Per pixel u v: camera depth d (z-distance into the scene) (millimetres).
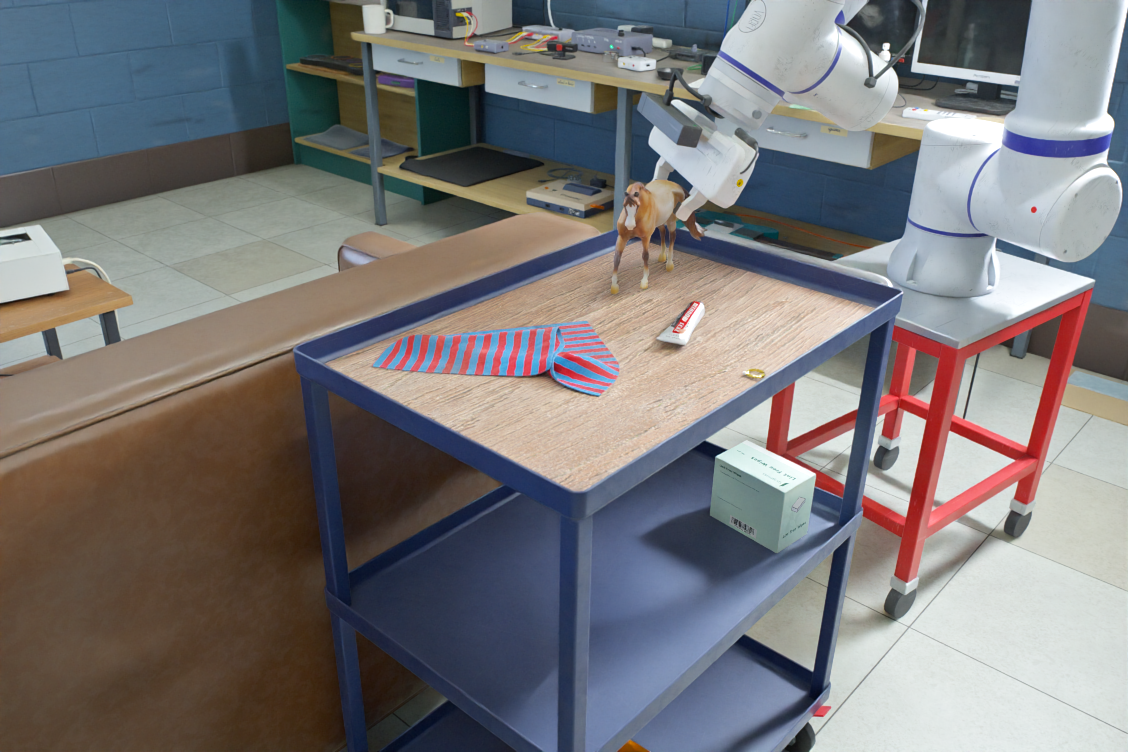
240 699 1239
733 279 1336
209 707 1205
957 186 1681
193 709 1188
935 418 1680
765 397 1030
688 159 1284
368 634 1175
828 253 2898
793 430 2516
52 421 970
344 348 1124
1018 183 1568
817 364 1103
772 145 2627
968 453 2425
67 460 969
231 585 1175
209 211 4079
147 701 1132
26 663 993
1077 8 1420
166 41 4114
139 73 4073
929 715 1663
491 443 944
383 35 3536
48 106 3850
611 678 1128
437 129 4105
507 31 3661
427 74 3452
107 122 4038
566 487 878
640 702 1096
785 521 1322
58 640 1015
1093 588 1967
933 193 1730
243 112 4478
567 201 3285
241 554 1169
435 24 3464
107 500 1010
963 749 1599
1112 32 1436
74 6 3806
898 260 1819
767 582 1285
